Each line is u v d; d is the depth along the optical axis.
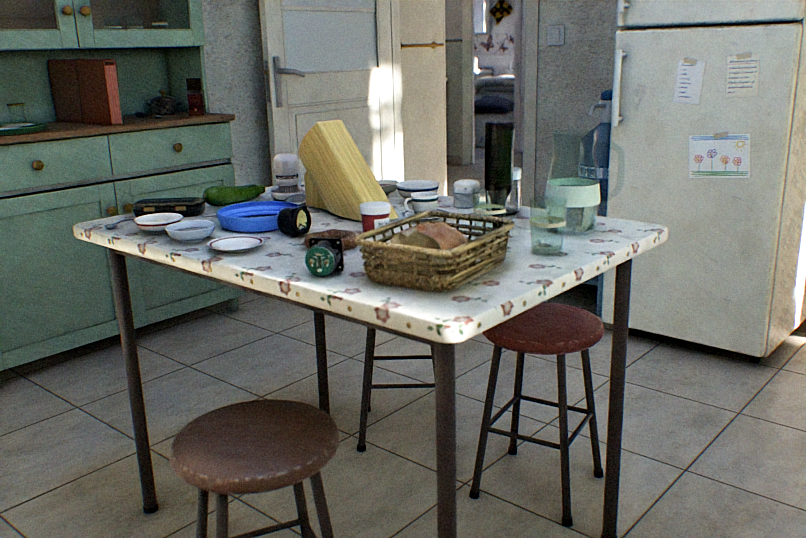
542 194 3.811
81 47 2.808
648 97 2.682
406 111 4.637
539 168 3.789
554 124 3.680
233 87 3.691
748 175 2.522
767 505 1.917
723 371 2.687
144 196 2.973
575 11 3.481
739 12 2.430
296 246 1.506
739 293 2.630
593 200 1.515
